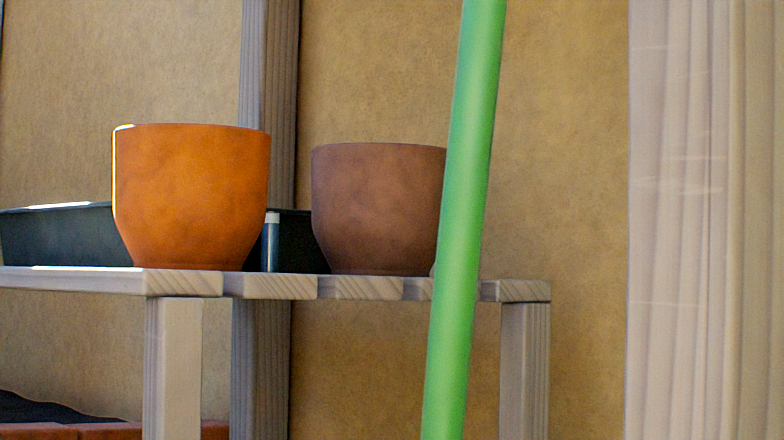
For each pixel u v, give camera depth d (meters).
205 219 0.901
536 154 1.157
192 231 0.901
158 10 1.777
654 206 0.463
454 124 0.439
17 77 2.209
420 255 1.015
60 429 1.387
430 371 0.447
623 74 1.076
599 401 1.078
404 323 1.297
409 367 1.287
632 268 0.470
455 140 0.438
